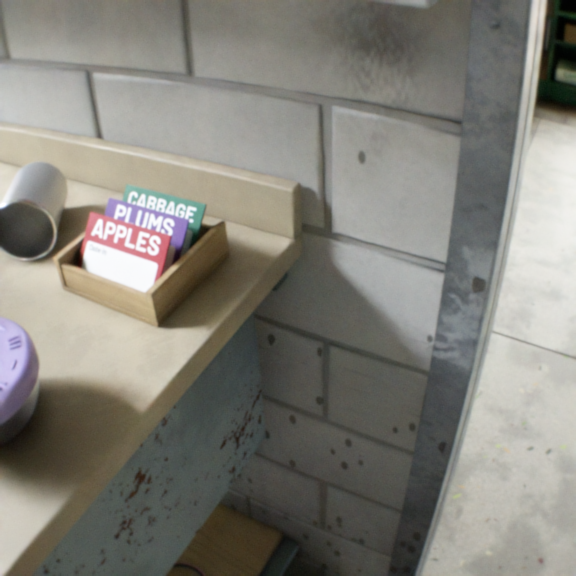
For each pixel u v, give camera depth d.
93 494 0.462
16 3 0.682
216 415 0.734
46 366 0.541
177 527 0.724
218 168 0.668
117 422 0.491
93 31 0.653
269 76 0.586
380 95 0.542
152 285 0.556
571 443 1.502
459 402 0.708
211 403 0.714
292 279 0.732
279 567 1.080
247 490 1.095
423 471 0.814
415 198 0.587
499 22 0.444
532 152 2.682
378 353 0.734
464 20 0.462
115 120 0.720
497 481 1.440
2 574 0.385
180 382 0.537
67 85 0.724
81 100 0.728
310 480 0.974
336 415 0.840
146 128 0.704
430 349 0.690
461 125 0.524
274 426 0.930
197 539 1.110
